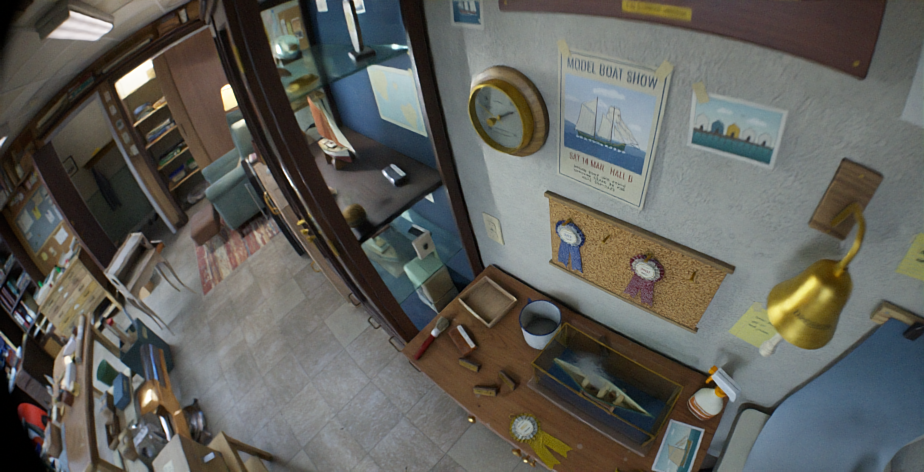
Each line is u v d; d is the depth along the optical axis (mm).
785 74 357
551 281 1019
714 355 780
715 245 587
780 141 412
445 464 1216
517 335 959
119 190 1942
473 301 1048
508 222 956
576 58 525
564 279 967
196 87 2186
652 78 474
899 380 424
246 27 344
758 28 332
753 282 579
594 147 617
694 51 413
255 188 1670
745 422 747
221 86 2476
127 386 777
